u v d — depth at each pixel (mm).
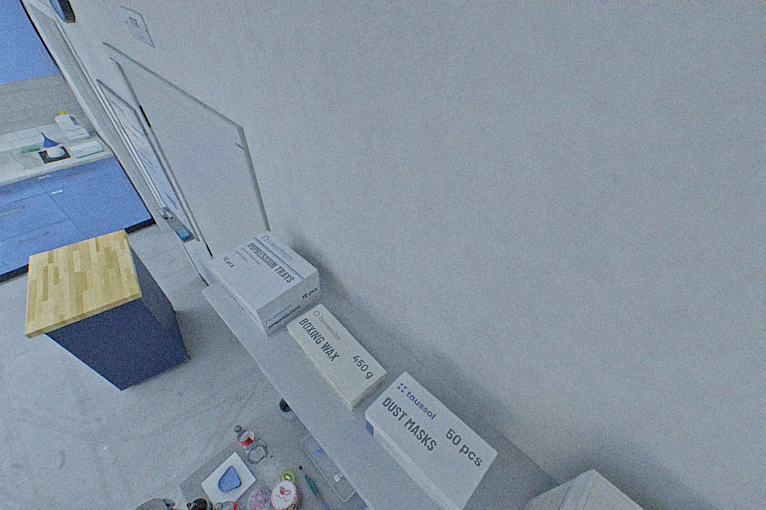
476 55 298
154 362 2323
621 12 219
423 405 534
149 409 2308
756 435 290
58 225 3088
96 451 2118
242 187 963
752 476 311
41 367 2504
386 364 681
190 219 1833
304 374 659
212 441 2176
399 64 362
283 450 1356
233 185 1015
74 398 2348
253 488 1261
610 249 299
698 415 319
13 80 2607
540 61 265
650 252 277
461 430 509
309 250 827
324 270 822
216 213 1371
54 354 2582
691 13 197
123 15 934
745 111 202
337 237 681
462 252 440
